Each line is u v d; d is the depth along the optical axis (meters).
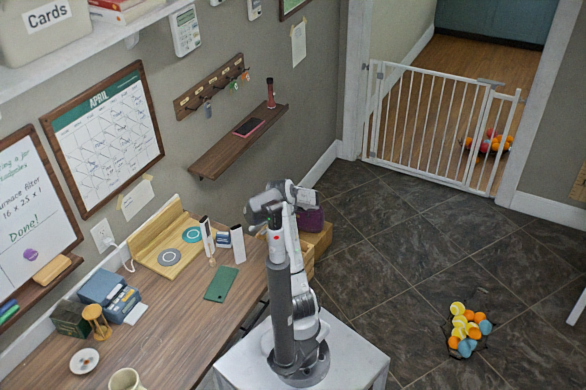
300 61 2.570
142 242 1.786
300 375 1.382
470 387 2.175
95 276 1.613
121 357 1.496
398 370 2.247
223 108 2.072
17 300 1.399
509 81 4.220
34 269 1.439
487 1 4.504
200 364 1.470
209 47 1.864
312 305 1.241
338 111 3.255
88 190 1.530
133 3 1.156
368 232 2.914
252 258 1.782
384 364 1.448
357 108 3.165
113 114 1.526
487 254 2.755
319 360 1.413
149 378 1.442
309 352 1.273
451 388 2.174
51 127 1.336
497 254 2.753
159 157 1.775
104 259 1.701
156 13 1.206
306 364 1.383
